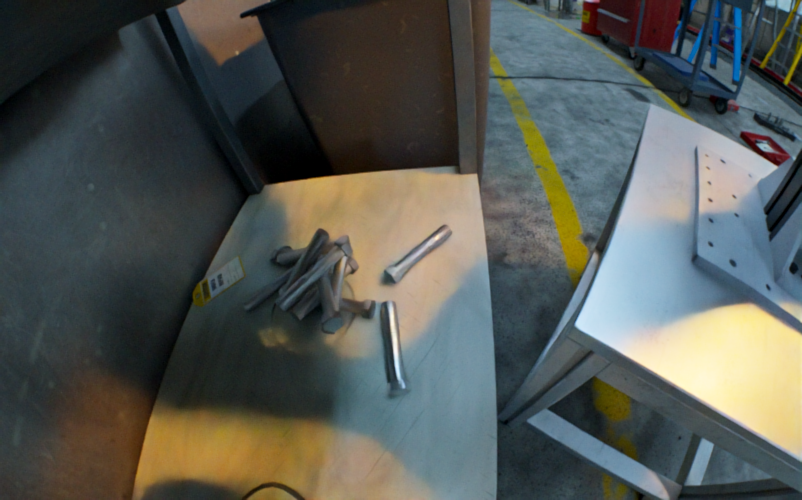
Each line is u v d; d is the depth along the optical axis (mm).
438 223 576
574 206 866
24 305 194
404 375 384
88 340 301
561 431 387
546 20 2971
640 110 1239
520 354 615
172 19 373
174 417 378
